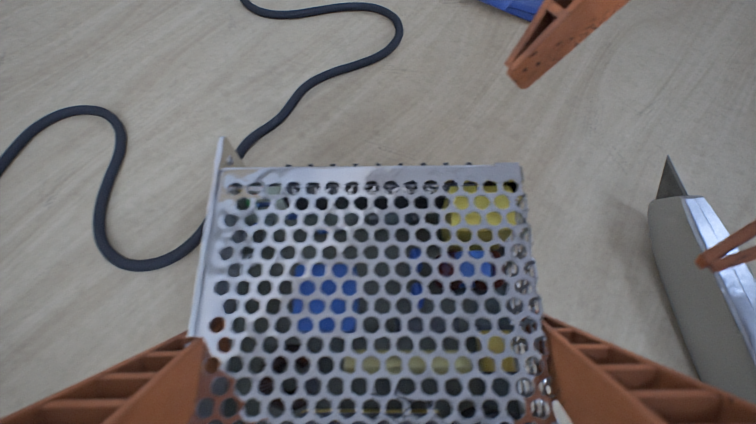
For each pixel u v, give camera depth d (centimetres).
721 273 17.0
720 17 30.7
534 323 12.4
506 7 30.1
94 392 9.3
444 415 13.6
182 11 30.4
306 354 11.4
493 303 14.9
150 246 21.0
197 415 10.9
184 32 29.3
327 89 26.6
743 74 27.7
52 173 23.1
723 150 24.4
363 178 13.3
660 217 20.0
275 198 13.1
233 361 14.4
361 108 25.8
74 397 8.9
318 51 28.4
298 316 11.8
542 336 11.6
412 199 13.0
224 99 26.1
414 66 27.8
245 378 14.2
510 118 25.5
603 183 23.2
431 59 28.1
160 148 24.1
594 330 19.1
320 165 23.6
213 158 23.8
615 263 20.8
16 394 17.5
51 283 19.9
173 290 19.8
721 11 31.1
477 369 11.1
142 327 18.9
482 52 28.5
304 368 13.4
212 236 12.7
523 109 25.9
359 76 27.2
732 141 24.8
